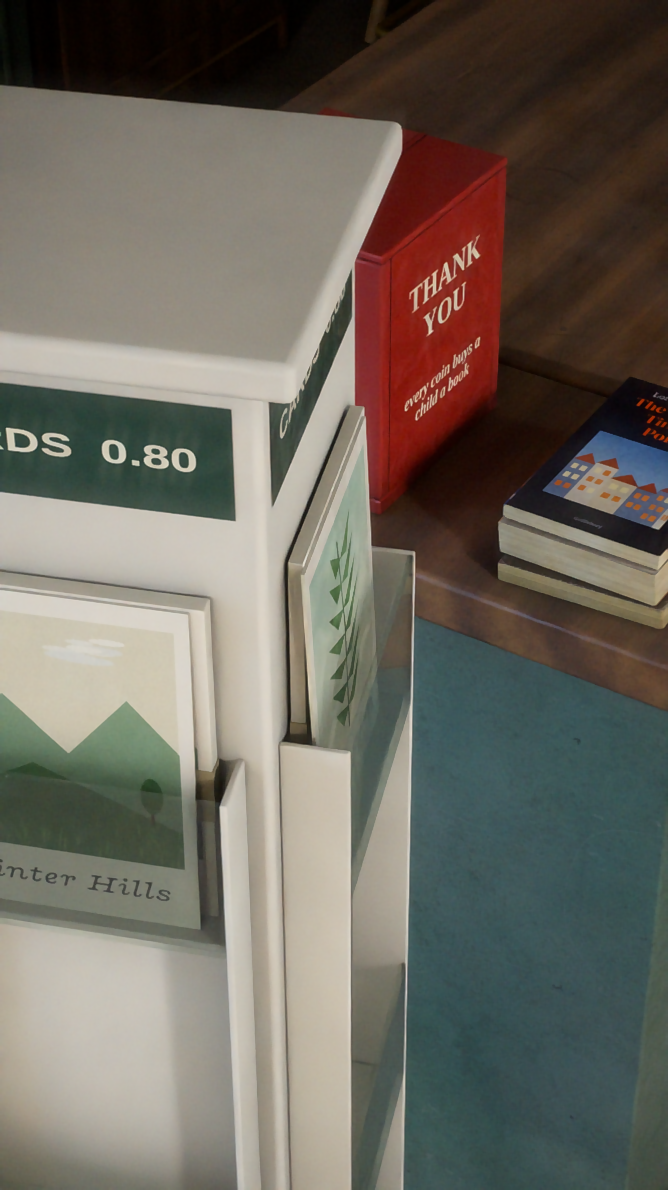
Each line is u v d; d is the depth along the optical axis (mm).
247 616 812
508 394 1669
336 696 897
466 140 1991
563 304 1771
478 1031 1752
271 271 776
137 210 811
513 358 1709
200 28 4031
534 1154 1795
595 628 1453
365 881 1072
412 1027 1795
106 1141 1007
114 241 793
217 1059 958
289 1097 978
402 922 1083
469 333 1576
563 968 1660
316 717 864
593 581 1462
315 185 825
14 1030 976
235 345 739
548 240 1850
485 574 1498
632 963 1616
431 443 1581
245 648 821
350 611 909
